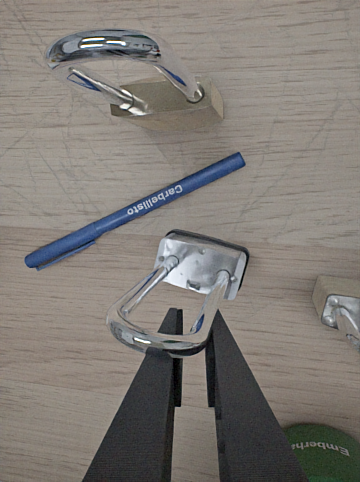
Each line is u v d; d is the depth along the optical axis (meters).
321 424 0.246
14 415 0.291
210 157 0.237
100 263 0.260
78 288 0.266
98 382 0.273
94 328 0.268
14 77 0.254
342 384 0.240
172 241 0.199
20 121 0.258
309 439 0.231
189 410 0.262
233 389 0.098
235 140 0.232
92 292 0.265
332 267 0.232
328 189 0.226
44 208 0.263
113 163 0.249
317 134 0.223
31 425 0.289
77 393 0.278
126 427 0.085
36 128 0.256
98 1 0.237
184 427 0.265
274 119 0.227
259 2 0.220
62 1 0.241
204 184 0.233
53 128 0.254
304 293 0.237
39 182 0.261
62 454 0.287
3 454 0.297
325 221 0.229
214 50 0.228
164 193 0.236
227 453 0.077
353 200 0.224
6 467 0.298
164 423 0.086
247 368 0.107
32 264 0.261
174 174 0.242
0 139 0.262
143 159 0.245
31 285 0.273
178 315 0.143
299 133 0.225
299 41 0.218
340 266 0.231
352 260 0.229
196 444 0.265
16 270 0.274
